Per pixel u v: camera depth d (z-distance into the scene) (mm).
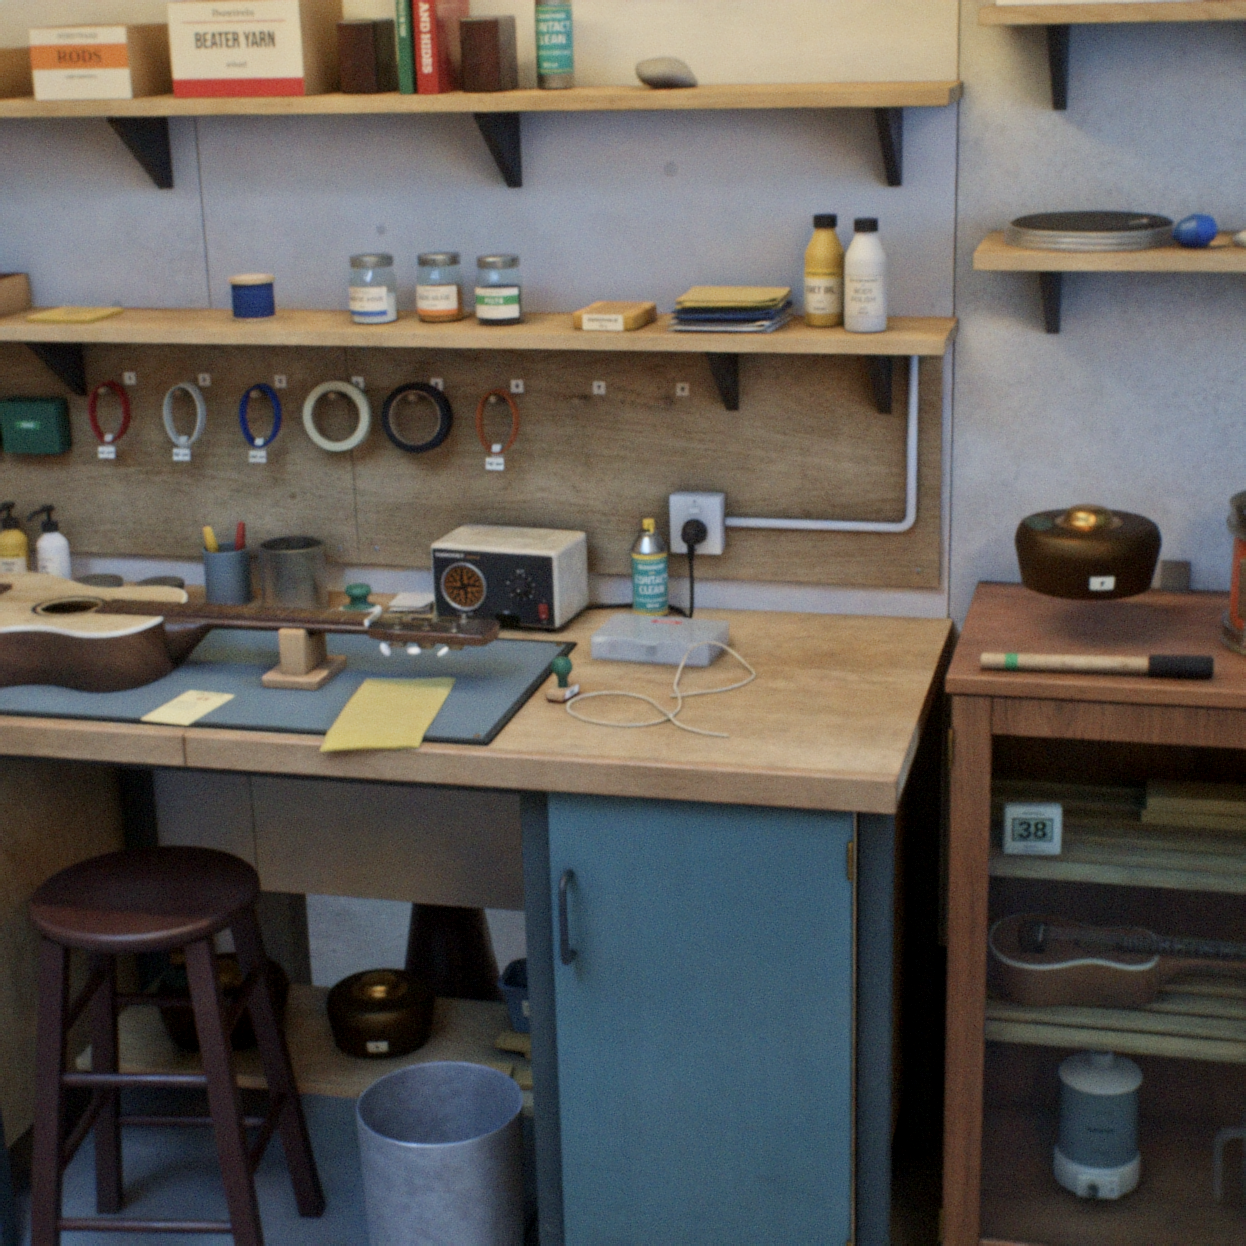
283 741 2711
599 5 2999
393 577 3335
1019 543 2797
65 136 3254
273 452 3301
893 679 2874
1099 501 3031
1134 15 2597
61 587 3090
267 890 3560
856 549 3118
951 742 2718
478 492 3237
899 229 2988
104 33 3008
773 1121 2725
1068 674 2686
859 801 2543
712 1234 2797
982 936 2793
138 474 3369
